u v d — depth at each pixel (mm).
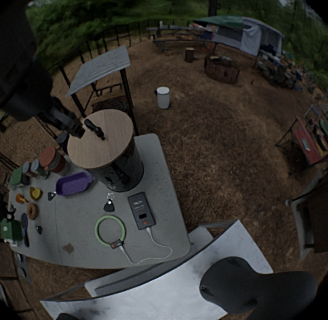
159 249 429
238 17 2762
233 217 1092
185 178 1336
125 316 248
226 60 1821
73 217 493
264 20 5985
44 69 94
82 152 339
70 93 786
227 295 191
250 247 387
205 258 396
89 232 462
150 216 477
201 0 8254
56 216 489
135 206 498
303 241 703
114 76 2534
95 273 854
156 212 505
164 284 350
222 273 299
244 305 126
